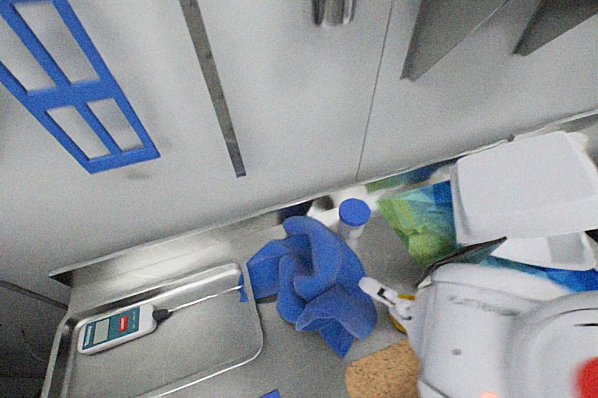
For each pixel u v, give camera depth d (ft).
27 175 1.194
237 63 1.125
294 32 1.106
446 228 1.773
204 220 1.833
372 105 1.551
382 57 1.336
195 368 1.314
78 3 0.835
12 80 0.827
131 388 1.275
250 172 1.631
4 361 2.412
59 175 1.243
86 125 1.115
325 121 1.521
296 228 1.682
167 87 1.107
